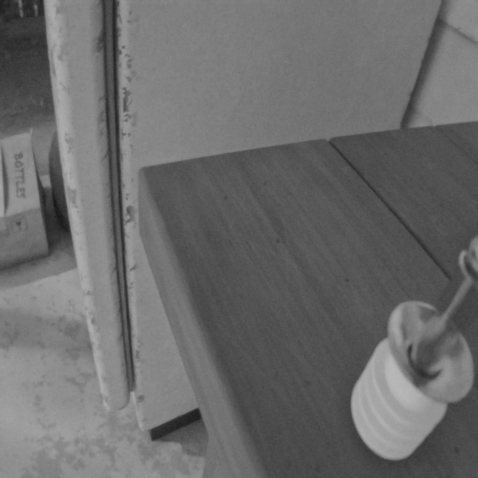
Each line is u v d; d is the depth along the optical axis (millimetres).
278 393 109
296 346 121
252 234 153
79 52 344
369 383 99
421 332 88
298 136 561
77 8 322
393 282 150
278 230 158
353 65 538
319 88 530
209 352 115
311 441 101
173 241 142
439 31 639
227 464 115
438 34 642
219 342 117
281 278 140
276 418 104
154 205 155
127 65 378
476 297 72
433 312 84
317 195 181
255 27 427
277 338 122
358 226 171
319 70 511
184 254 139
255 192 173
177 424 924
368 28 513
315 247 155
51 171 1239
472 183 226
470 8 567
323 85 530
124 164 442
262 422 102
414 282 153
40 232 1153
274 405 106
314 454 98
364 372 108
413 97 710
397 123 673
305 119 549
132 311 587
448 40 626
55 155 1176
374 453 101
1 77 1977
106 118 407
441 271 161
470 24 572
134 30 361
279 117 522
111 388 665
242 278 137
